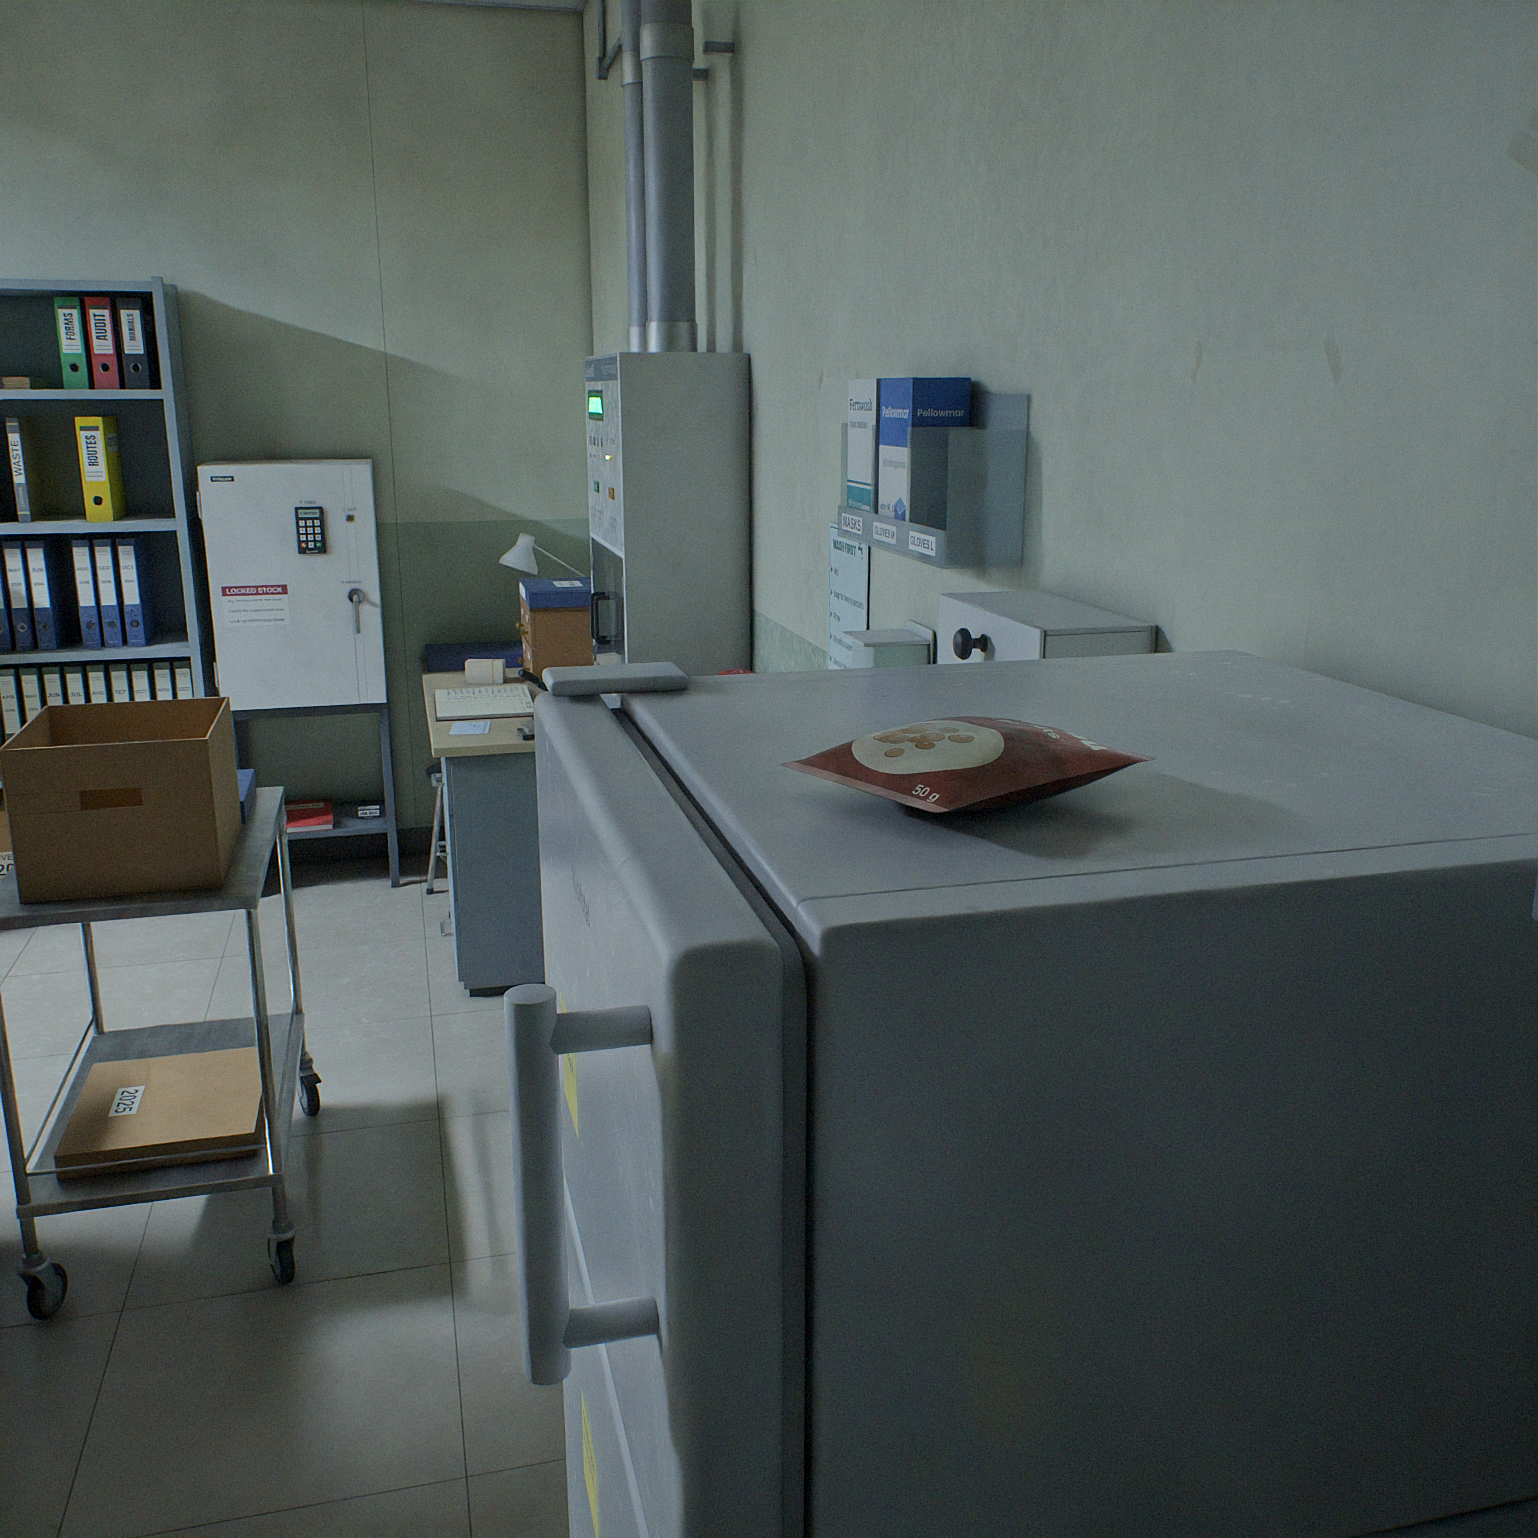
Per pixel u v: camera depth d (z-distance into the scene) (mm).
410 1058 3708
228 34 4551
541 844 1086
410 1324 2650
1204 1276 681
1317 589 1173
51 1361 2549
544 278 4972
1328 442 1147
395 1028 3883
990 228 1747
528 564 4933
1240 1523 727
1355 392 1111
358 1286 2763
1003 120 1692
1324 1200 688
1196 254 1313
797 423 2620
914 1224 631
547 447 5113
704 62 3145
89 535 4640
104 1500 2229
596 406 3189
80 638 4781
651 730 954
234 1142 2733
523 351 5013
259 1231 2944
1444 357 1016
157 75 4529
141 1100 2860
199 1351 2575
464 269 4899
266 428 4862
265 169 4671
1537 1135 713
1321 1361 714
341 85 4668
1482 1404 750
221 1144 2727
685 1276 610
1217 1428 707
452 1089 3543
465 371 4980
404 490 5025
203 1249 2882
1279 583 1223
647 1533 767
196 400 4786
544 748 1012
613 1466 878
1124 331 1449
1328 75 1118
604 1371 902
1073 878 647
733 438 2953
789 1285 637
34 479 4556
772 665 2911
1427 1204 706
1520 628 963
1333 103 1114
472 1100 3488
